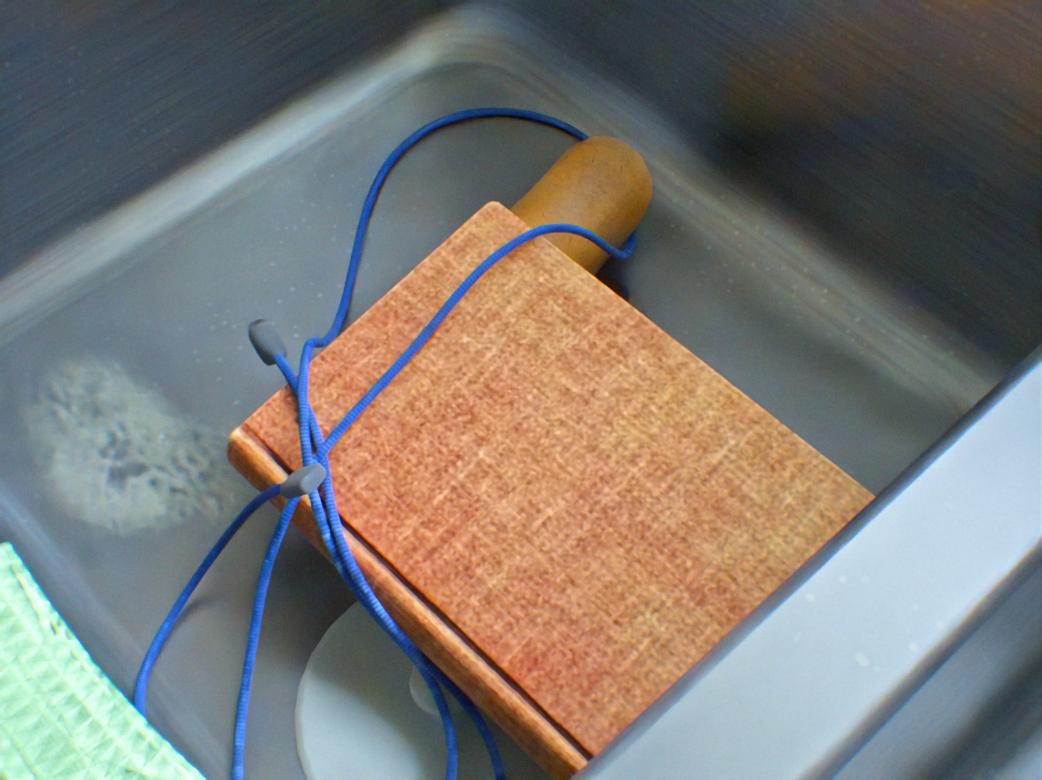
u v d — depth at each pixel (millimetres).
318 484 489
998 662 389
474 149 701
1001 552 341
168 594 560
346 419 520
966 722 414
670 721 319
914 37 537
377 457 521
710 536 497
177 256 665
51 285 649
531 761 512
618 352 533
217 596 559
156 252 667
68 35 598
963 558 341
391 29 724
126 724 319
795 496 501
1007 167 536
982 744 456
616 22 669
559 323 541
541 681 478
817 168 617
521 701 476
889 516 348
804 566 344
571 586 492
